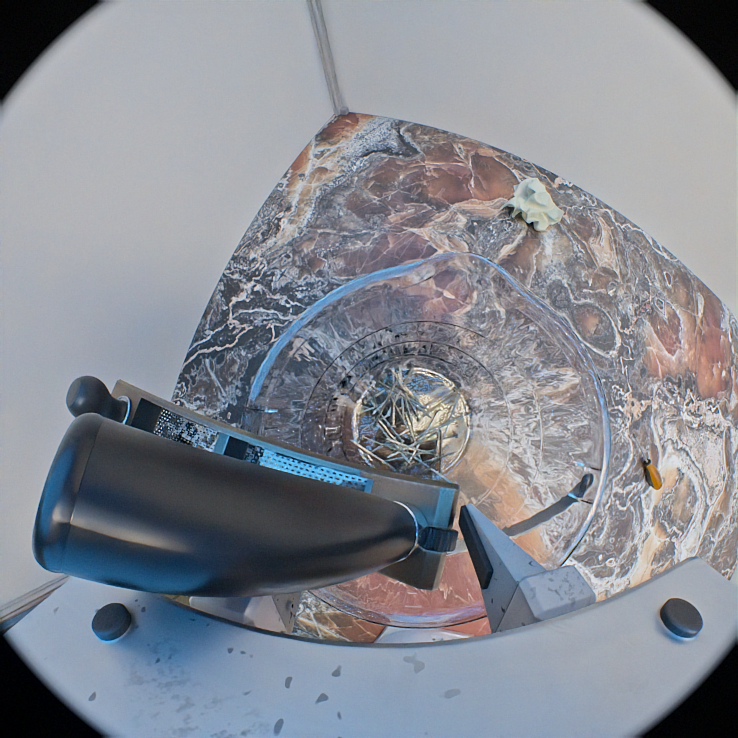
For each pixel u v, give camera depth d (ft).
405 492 0.317
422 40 0.899
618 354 1.339
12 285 0.413
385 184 1.583
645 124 0.709
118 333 0.997
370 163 1.614
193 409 1.540
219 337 1.570
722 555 0.964
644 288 1.353
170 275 1.201
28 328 0.519
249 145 1.216
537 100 1.005
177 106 0.675
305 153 1.678
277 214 1.628
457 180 1.546
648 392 1.286
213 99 0.803
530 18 0.544
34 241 0.440
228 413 1.515
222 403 1.525
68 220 0.535
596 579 1.176
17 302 0.449
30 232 0.413
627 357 1.329
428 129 1.618
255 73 0.879
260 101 1.052
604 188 1.324
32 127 0.255
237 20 0.557
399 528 0.220
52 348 0.649
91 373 0.890
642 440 1.259
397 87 1.334
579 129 1.030
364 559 0.168
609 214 1.429
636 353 1.323
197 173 1.020
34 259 0.465
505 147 1.512
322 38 0.976
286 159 1.590
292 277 1.564
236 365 1.540
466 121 1.438
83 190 0.535
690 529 1.090
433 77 1.159
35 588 0.514
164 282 1.180
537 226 1.380
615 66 0.543
